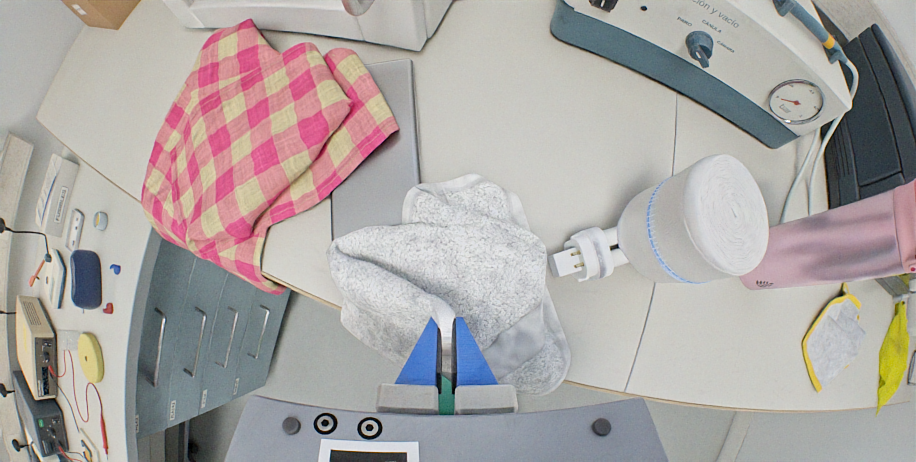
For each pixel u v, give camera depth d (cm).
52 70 26.7
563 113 25.4
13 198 21.8
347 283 16.7
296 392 101.3
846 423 41.6
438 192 22.7
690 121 25.9
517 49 26.6
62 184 33.4
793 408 20.2
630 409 9.0
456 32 26.8
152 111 25.0
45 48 21.1
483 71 26.0
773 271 18.7
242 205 20.0
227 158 21.0
